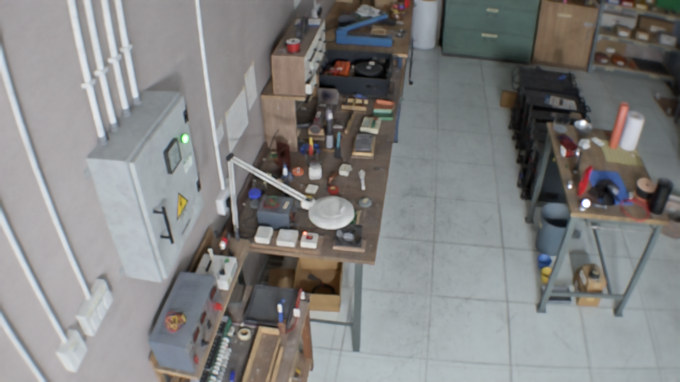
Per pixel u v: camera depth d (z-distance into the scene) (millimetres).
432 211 4114
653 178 4453
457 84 5730
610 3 5524
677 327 3147
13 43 1055
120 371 1709
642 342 3081
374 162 3245
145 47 1718
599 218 2798
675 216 4012
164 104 1669
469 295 3463
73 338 1362
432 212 4105
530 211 3947
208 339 2056
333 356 3106
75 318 1429
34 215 1219
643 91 5805
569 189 2963
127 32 1582
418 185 4362
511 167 4558
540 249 3739
